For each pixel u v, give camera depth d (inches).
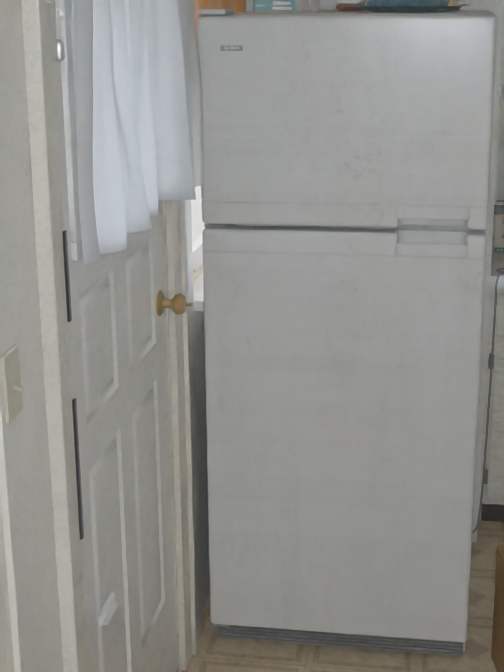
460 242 112.74
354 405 117.34
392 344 114.88
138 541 106.74
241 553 124.17
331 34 107.39
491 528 158.08
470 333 113.29
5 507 69.32
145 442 107.45
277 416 119.03
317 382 117.28
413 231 113.19
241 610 126.14
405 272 112.62
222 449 121.08
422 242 113.34
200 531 134.25
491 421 152.68
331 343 115.88
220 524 123.59
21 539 75.14
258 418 119.43
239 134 111.42
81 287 86.29
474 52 105.80
